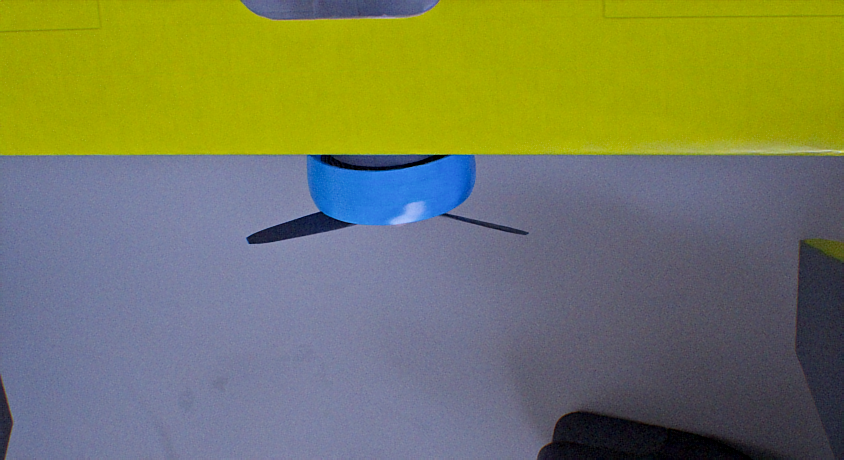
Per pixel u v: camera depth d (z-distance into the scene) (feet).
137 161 0.699
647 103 0.490
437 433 0.784
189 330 0.766
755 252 0.671
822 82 0.475
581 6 0.481
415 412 0.776
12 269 0.760
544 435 0.771
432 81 0.501
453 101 0.503
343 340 0.751
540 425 0.766
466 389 0.759
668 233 0.672
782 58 0.474
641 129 0.495
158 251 0.734
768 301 0.688
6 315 0.783
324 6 0.528
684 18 0.476
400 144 0.516
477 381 0.754
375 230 0.701
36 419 0.835
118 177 0.707
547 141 0.504
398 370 0.758
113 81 0.525
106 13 0.516
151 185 0.707
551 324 0.720
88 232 0.734
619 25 0.481
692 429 0.750
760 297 0.687
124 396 0.808
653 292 0.696
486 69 0.496
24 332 0.789
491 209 0.681
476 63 0.496
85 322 0.776
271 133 0.523
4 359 0.806
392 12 0.523
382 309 0.733
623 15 0.480
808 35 0.470
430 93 0.503
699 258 0.678
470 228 0.690
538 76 0.493
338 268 0.720
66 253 0.746
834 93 0.475
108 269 0.748
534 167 0.662
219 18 0.508
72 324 0.779
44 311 0.776
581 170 0.658
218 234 0.720
